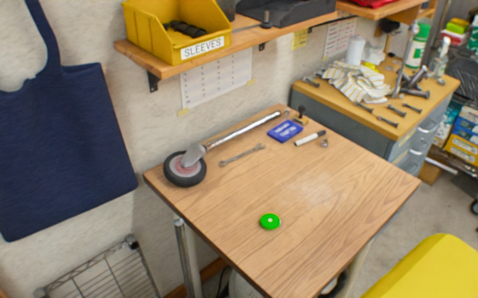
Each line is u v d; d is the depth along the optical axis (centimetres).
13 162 70.7
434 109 134.3
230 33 75.9
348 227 89.2
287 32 88.6
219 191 98.4
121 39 80.4
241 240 85.7
